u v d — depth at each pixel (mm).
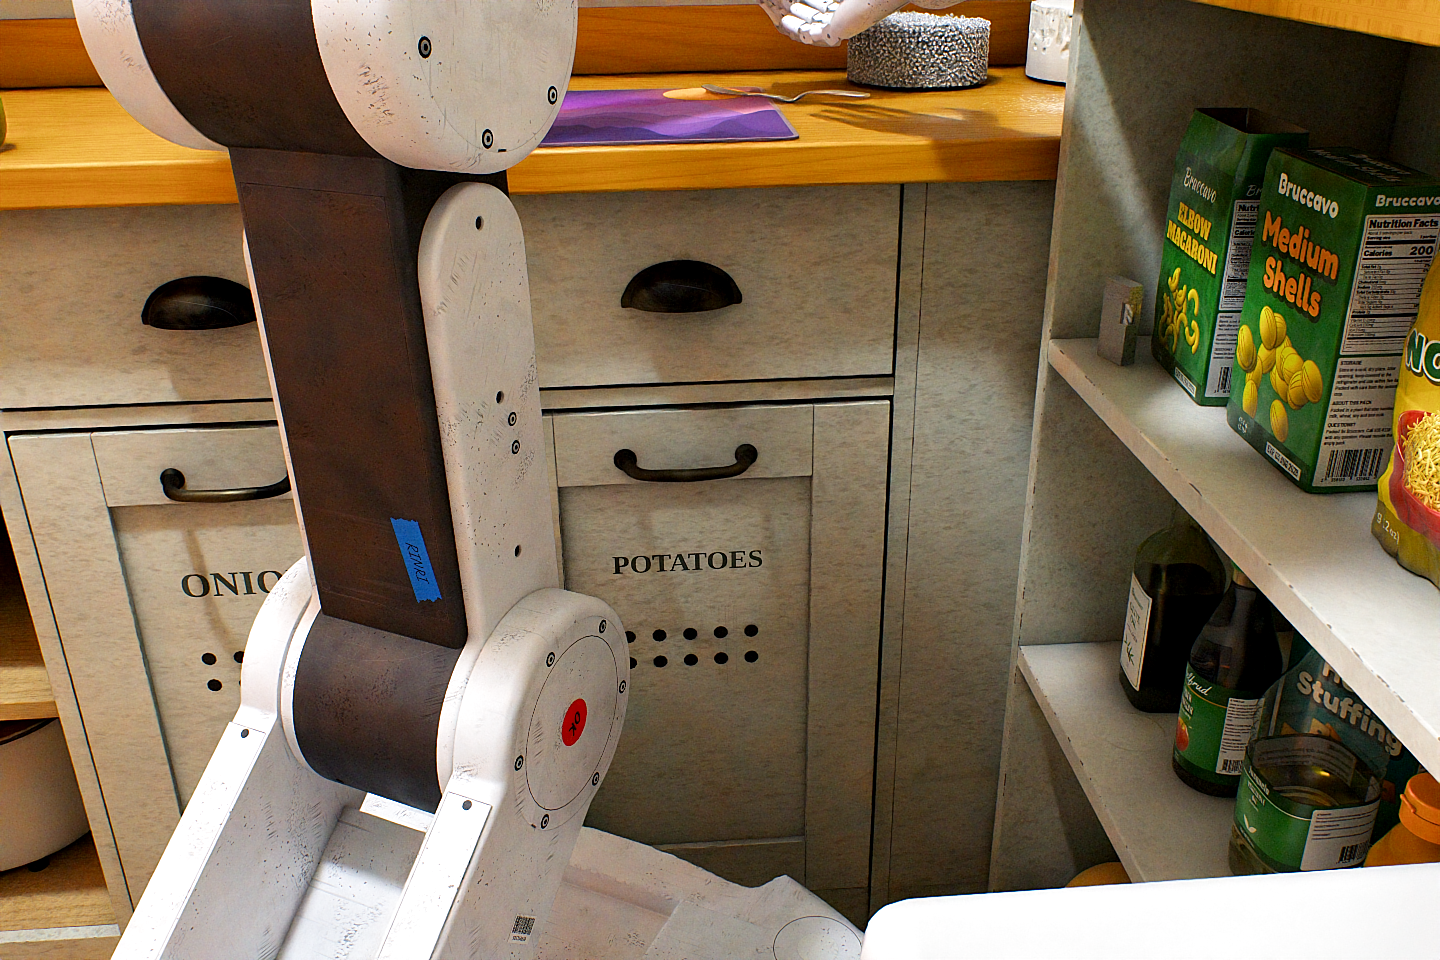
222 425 1110
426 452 683
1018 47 1412
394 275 640
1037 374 1144
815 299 1094
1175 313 951
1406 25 534
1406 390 676
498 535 732
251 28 565
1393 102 990
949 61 1232
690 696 1264
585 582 1201
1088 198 1003
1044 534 1128
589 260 1065
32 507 1117
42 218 1015
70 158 979
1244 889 320
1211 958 299
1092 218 1010
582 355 1099
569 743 781
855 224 1070
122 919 1319
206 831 754
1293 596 672
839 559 1203
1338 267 727
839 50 1399
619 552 1191
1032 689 1137
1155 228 1018
